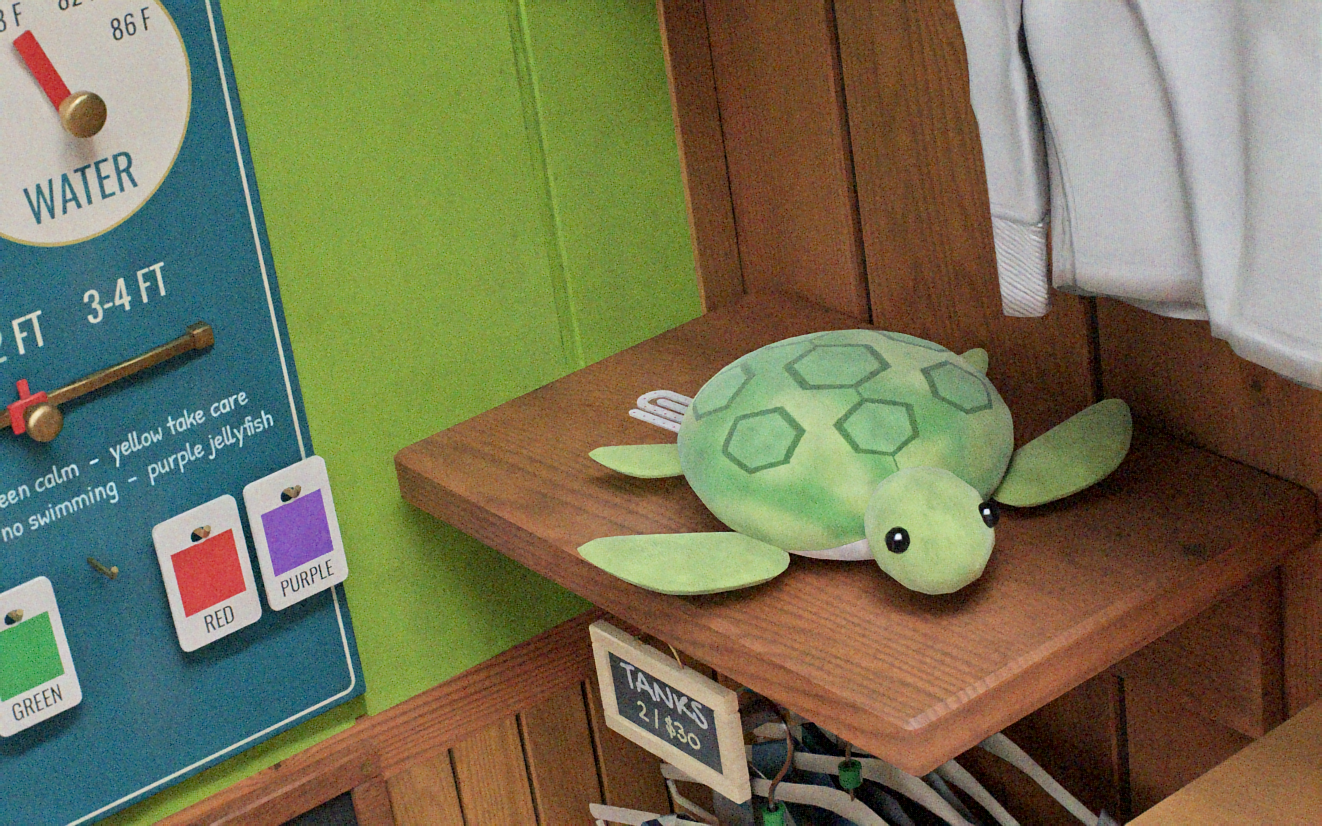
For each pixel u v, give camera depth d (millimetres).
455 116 1697
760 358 1539
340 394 1703
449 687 1819
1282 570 1540
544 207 1766
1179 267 1184
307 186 1647
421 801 1831
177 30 1542
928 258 1695
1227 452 1541
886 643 1412
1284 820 1424
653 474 1562
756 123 1786
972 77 1240
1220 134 1133
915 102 1647
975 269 1662
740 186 1827
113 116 1533
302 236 1654
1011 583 1448
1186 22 1122
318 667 1725
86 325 1559
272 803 1737
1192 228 1154
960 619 1423
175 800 1710
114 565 1614
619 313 1818
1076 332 1608
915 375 1492
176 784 1685
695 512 1567
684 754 1566
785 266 1821
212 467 1637
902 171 1683
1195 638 1590
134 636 1636
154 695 1656
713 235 1838
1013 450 1580
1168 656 1616
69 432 1571
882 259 1733
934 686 1369
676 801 1866
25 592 1557
